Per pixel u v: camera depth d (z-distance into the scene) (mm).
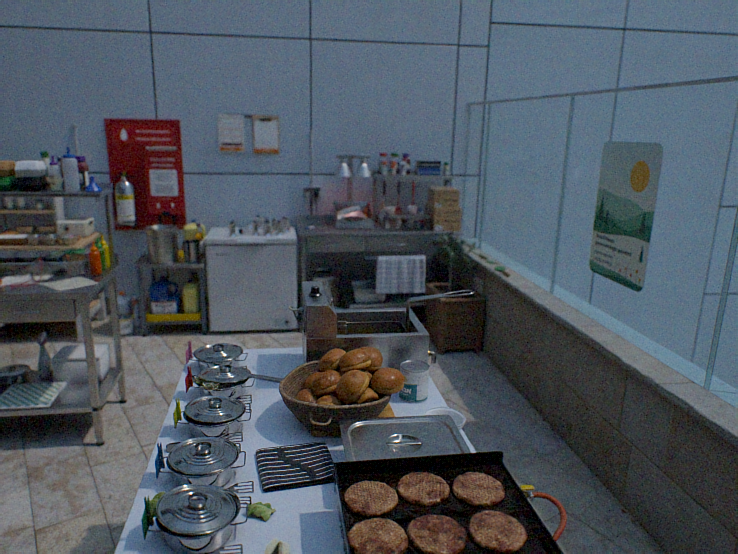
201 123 5008
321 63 5024
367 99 5160
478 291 4704
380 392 1720
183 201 5139
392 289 4919
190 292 4827
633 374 2630
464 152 5414
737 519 2074
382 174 5092
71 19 4659
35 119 4810
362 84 5120
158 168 5012
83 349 3490
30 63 4698
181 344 4666
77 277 3182
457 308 4482
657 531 2518
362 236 4815
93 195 3147
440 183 5457
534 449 3242
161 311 4834
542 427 3483
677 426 2378
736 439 2044
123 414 3537
